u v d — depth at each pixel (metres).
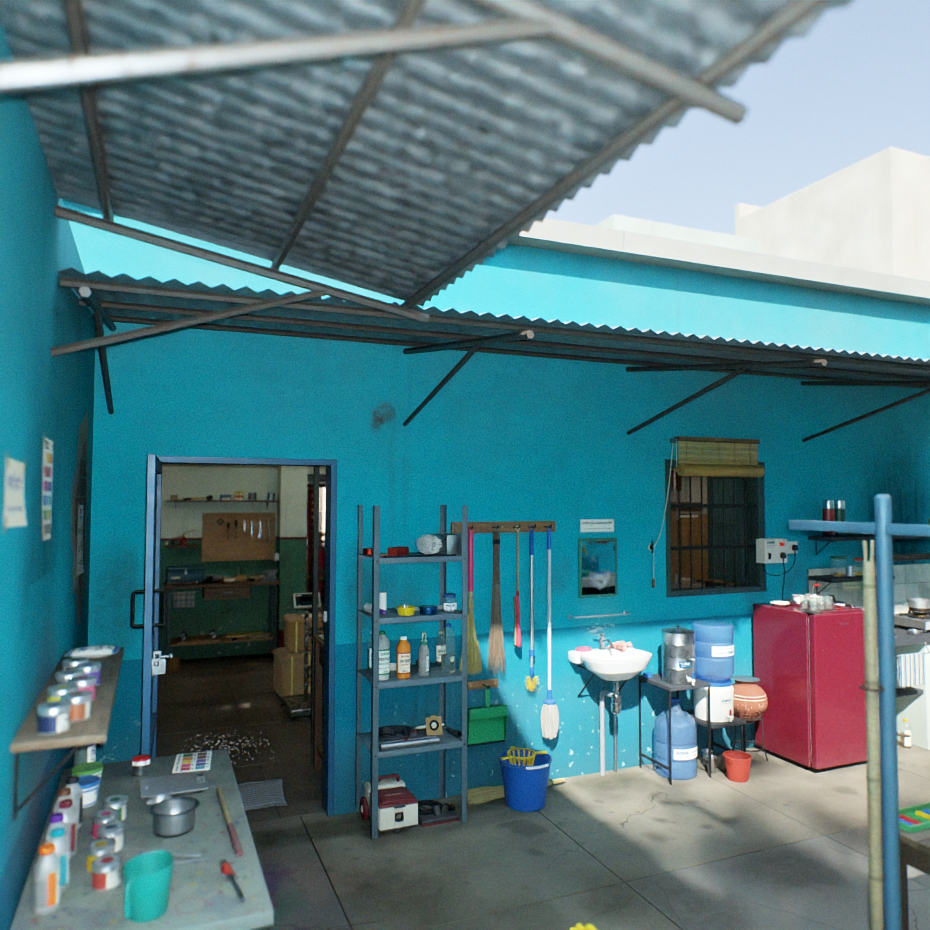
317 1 1.247
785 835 3.936
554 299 4.850
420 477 4.446
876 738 2.087
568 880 3.469
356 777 4.192
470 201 1.882
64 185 2.219
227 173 1.955
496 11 1.091
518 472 4.698
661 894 3.349
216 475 8.344
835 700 4.856
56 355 2.239
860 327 5.914
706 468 5.153
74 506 2.972
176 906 1.830
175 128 1.766
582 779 4.708
